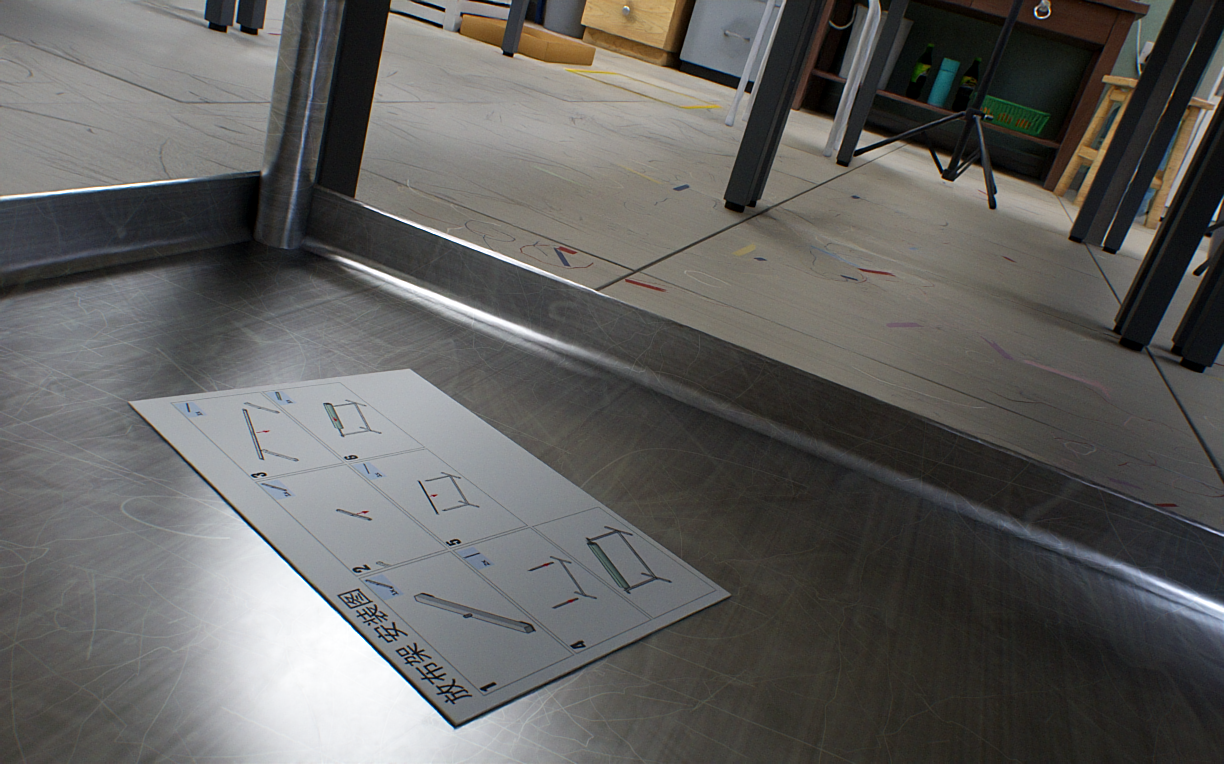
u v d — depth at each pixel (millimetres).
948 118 2890
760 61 4315
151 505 246
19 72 1138
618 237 1197
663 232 1291
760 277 1207
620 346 419
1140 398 1174
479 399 357
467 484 297
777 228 1541
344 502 270
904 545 342
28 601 205
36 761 171
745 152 1544
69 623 202
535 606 250
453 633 232
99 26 1541
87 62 1281
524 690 220
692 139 2293
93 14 1626
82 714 183
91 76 1219
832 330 1072
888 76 4284
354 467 288
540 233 1112
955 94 4492
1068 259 2163
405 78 1936
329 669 211
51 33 1389
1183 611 355
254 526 249
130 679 193
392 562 251
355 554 249
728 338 940
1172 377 1328
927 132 4569
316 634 220
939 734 248
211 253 417
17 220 338
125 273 373
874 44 4194
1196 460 998
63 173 852
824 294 1218
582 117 2116
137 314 344
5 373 284
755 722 233
